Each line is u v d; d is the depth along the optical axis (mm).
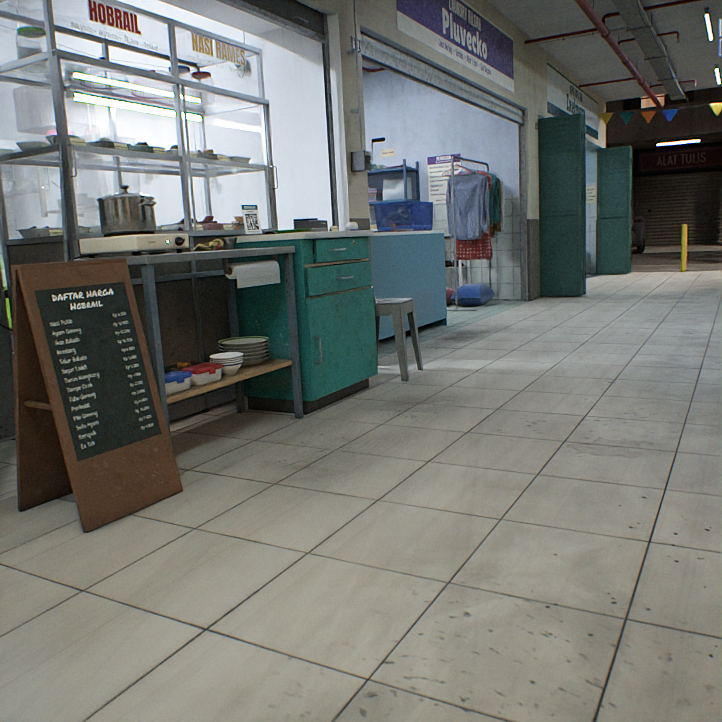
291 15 3784
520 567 1666
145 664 1351
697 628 1367
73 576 1740
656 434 2661
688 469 2261
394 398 3506
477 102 6358
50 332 2009
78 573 1755
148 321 2386
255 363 3063
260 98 3658
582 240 8126
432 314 5943
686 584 1538
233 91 3465
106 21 2803
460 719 1149
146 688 1275
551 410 3106
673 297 7588
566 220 8112
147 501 2190
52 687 1289
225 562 1778
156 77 3010
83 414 2055
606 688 1205
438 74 5544
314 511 2087
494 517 1972
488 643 1362
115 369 2171
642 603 1472
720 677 1213
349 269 3460
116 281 2227
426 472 2380
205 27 4574
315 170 4349
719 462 2309
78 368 2065
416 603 1529
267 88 4418
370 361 3692
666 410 2997
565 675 1248
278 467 2519
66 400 2017
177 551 1857
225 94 3431
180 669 1329
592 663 1277
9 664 1369
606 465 2346
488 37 6414
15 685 1300
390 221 5774
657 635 1352
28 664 1367
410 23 4941
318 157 4322
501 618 1448
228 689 1261
